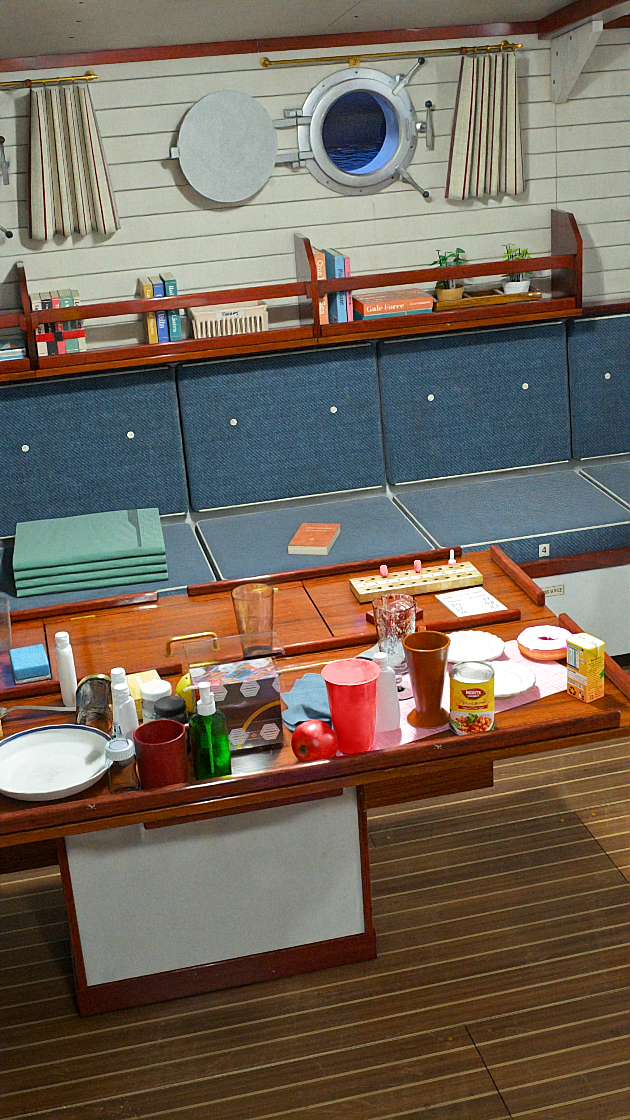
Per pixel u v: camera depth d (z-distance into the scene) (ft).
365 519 13.456
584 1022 8.920
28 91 12.426
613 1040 8.747
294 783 7.201
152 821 7.121
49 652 8.882
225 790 7.117
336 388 13.775
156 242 13.149
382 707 7.588
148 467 13.545
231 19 11.563
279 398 13.672
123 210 12.979
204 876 9.113
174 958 9.281
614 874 10.394
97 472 13.447
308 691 8.042
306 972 9.555
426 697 7.606
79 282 13.113
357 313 13.491
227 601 9.468
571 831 10.963
